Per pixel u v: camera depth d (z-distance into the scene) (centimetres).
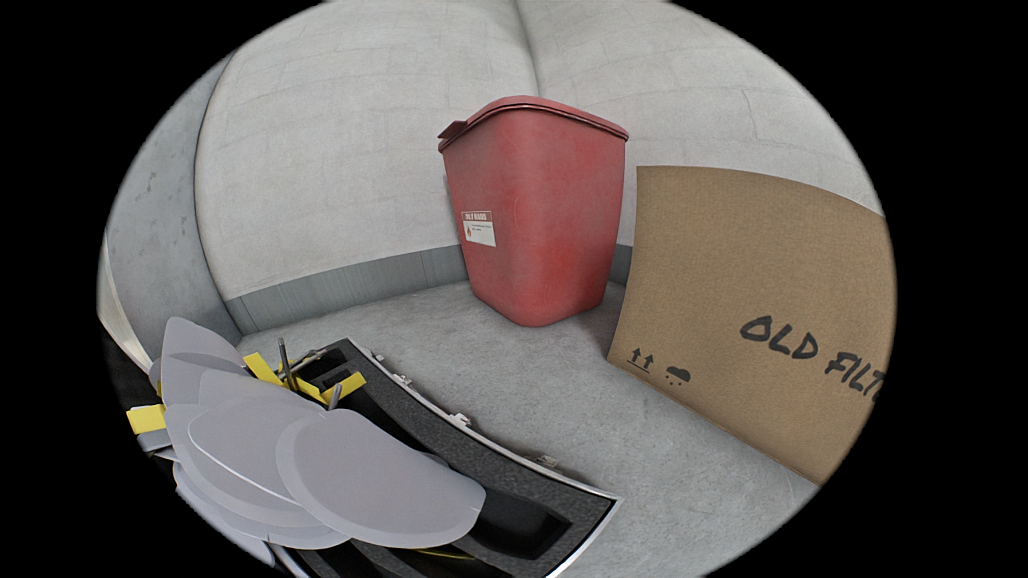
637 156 38.4
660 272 19.8
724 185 10.9
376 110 34.1
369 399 24.2
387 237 52.0
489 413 23.5
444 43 26.0
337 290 50.7
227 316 33.9
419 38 21.8
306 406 13.8
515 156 24.4
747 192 9.4
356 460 10.3
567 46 26.5
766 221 9.0
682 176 13.8
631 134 36.0
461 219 44.3
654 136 31.9
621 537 6.6
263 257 37.2
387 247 53.1
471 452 14.2
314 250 43.9
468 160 32.3
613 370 28.4
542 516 10.3
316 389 18.2
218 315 30.1
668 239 17.8
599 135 25.9
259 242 35.3
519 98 18.5
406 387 21.4
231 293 34.5
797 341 8.0
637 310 23.7
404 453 14.0
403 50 23.8
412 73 30.8
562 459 16.8
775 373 9.8
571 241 33.6
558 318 41.4
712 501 6.4
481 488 12.7
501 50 33.4
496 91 43.3
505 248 34.4
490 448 15.2
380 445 13.5
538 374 29.4
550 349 34.5
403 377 23.4
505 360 32.8
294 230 39.3
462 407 24.5
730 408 13.9
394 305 53.8
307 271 44.9
